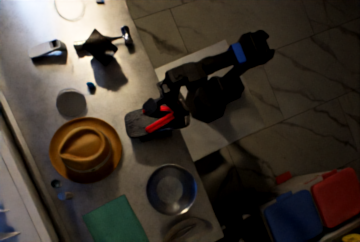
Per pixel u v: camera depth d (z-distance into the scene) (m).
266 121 2.127
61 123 0.995
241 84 1.191
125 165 1.038
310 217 1.555
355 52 2.287
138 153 1.047
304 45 2.197
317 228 1.562
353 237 1.022
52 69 0.991
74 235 1.001
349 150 2.269
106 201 1.024
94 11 1.020
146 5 1.957
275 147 2.140
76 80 1.006
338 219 1.589
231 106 1.239
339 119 2.253
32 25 0.980
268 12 2.138
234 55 0.773
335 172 1.615
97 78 1.021
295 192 1.584
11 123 0.910
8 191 0.823
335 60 2.250
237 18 2.089
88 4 1.017
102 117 1.023
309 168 2.196
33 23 0.980
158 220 1.060
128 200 1.039
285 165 2.155
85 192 1.010
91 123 1.011
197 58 1.210
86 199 1.010
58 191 0.992
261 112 2.120
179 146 1.078
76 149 0.907
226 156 2.062
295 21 2.183
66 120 0.999
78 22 1.009
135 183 1.044
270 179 2.130
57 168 0.978
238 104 1.245
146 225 1.051
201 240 1.092
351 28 2.281
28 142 0.974
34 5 0.982
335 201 1.587
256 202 1.805
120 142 1.013
